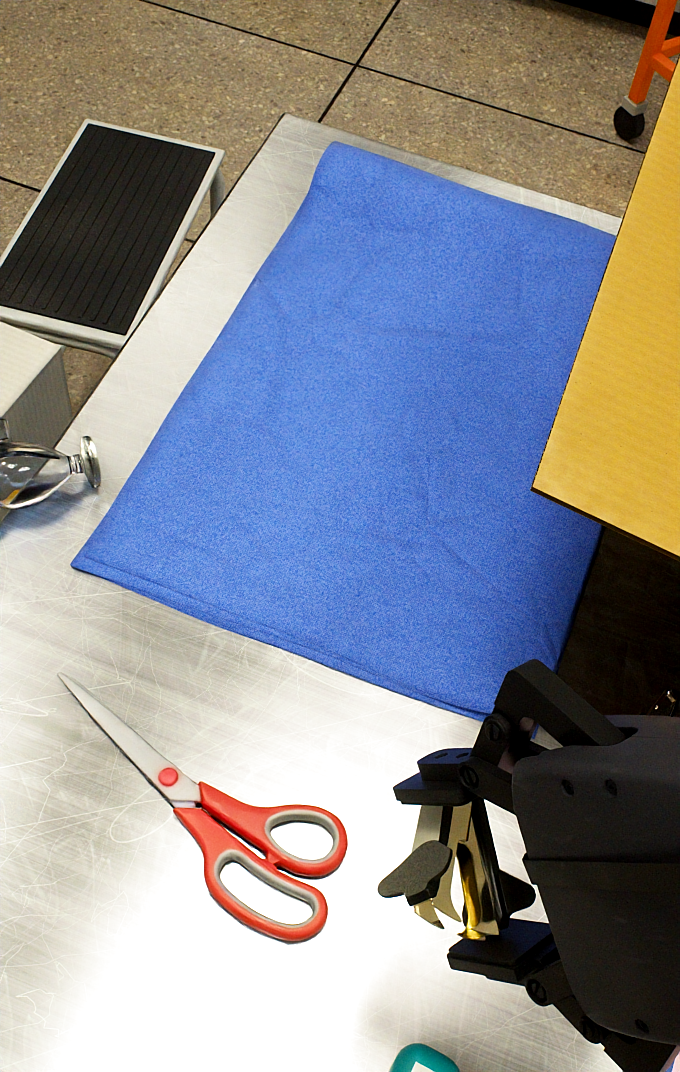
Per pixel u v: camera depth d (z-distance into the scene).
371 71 2.588
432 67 2.616
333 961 0.634
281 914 0.646
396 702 0.724
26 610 0.738
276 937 0.634
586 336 0.597
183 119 2.439
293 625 0.744
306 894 0.642
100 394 0.841
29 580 0.750
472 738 0.715
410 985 0.631
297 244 0.939
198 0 2.682
